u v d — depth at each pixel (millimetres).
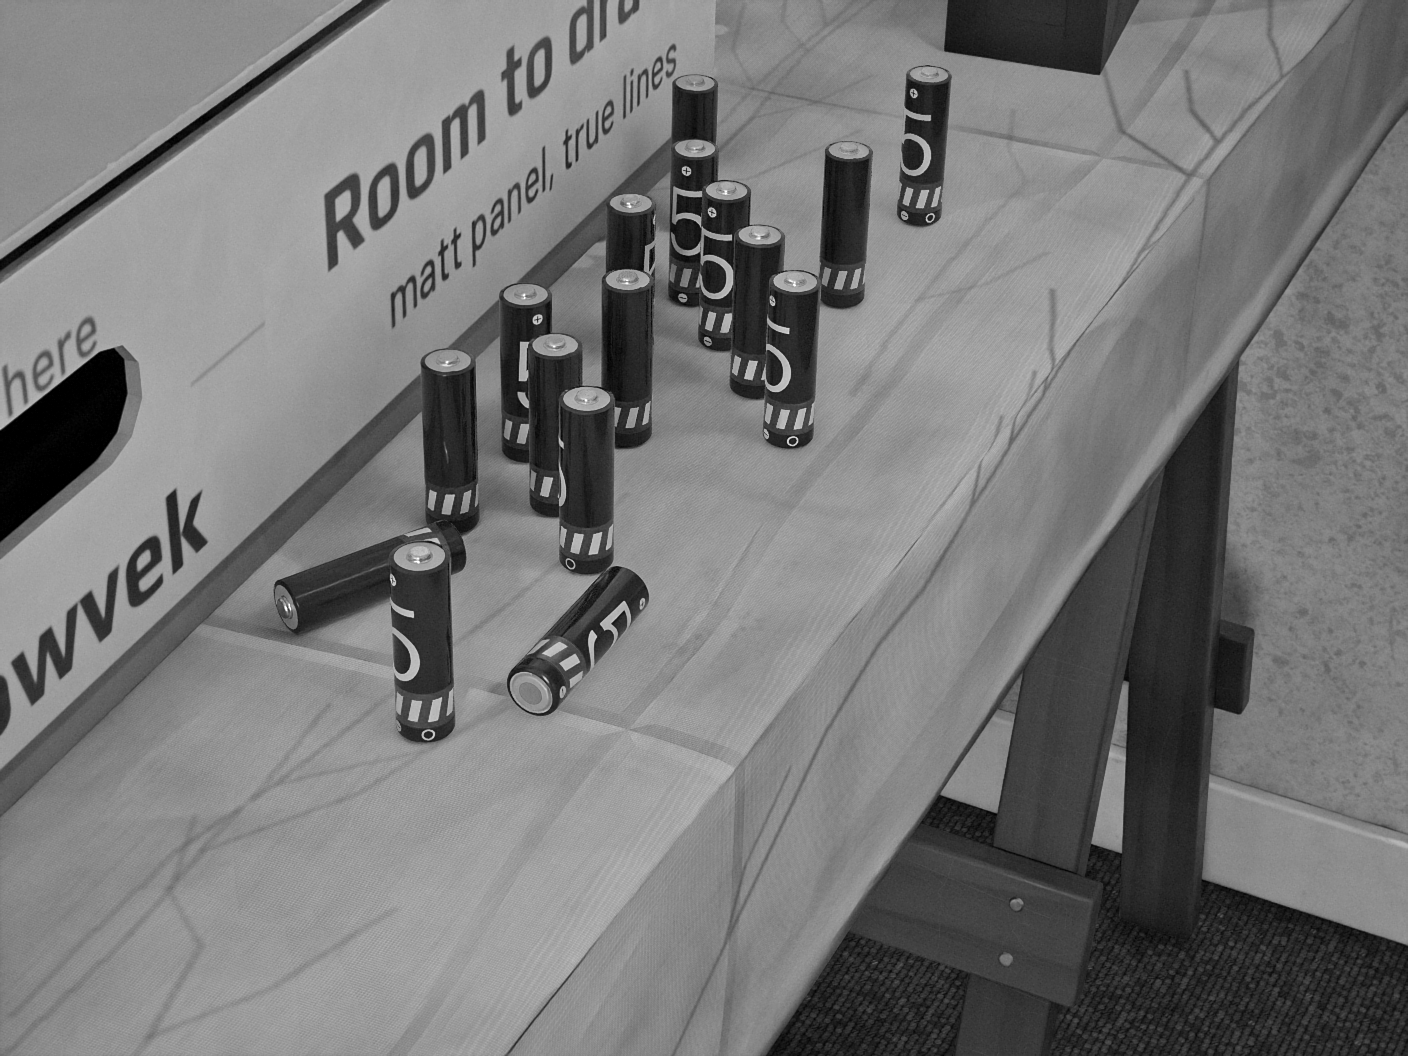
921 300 865
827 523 761
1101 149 954
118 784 665
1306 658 1691
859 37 1026
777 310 770
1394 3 1129
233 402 705
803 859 738
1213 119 975
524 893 634
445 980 610
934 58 1013
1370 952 1742
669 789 665
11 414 618
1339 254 1553
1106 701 1364
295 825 654
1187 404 998
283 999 606
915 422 806
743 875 699
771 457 789
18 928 623
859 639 732
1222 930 1756
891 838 807
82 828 652
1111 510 939
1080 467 876
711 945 692
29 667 649
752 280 793
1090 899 1382
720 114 971
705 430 801
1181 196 925
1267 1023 1688
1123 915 1743
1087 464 883
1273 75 1005
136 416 666
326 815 657
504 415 779
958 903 1413
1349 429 1603
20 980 610
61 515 646
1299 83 1020
